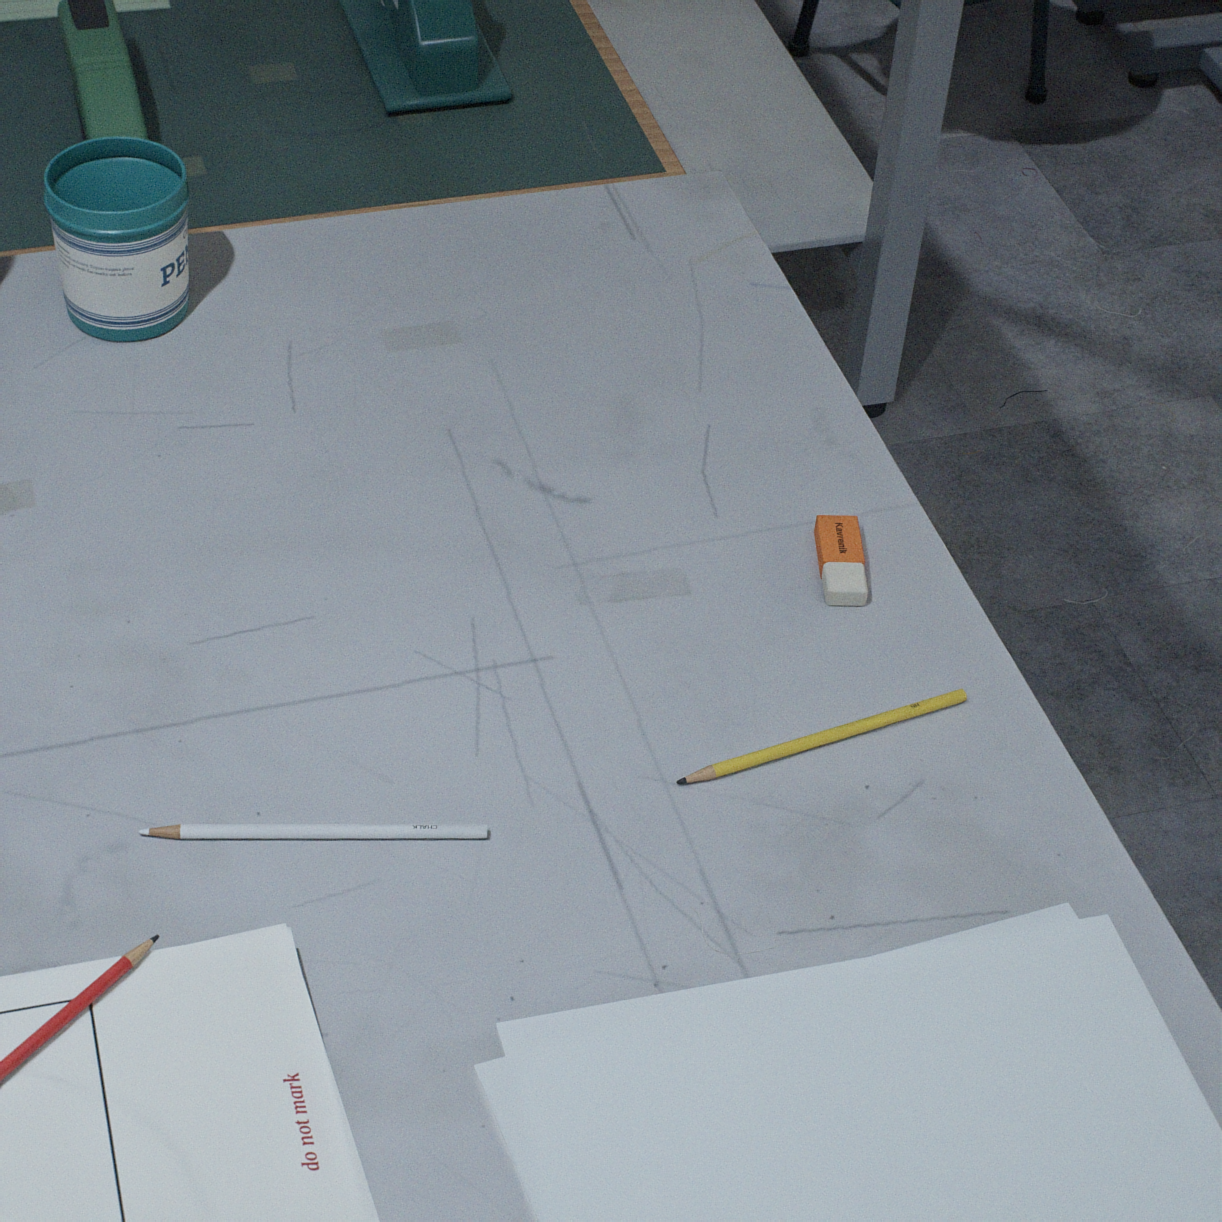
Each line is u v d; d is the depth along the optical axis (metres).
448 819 1.176
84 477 1.343
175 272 1.418
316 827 1.158
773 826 1.185
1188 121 3.434
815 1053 1.084
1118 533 2.774
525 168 1.628
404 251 1.517
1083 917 1.154
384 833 1.160
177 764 1.192
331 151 1.630
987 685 1.265
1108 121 3.421
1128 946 1.143
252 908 1.129
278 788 1.184
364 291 1.484
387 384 1.419
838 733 1.225
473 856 1.160
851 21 3.583
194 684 1.232
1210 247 3.207
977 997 1.112
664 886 1.153
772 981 1.114
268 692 1.231
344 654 1.254
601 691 1.245
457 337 1.455
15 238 1.537
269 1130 1.023
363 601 1.284
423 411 1.402
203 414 1.389
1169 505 2.815
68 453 1.357
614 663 1.261
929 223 3.210
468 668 1.252
